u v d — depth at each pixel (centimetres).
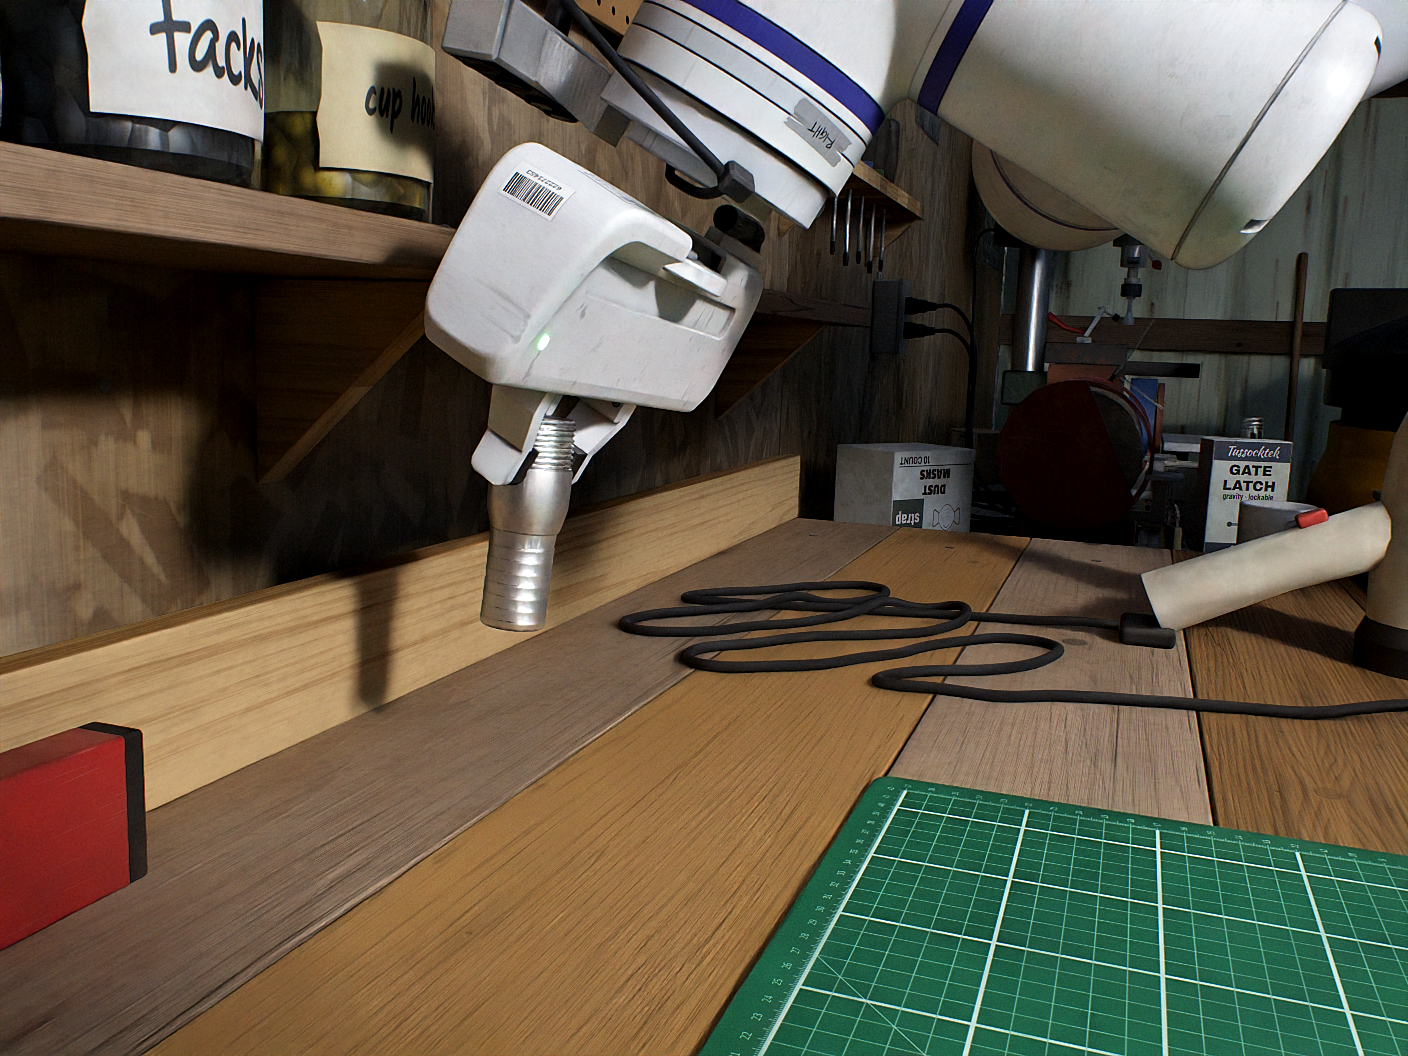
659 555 94.4
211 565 56.5
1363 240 324.2
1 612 46.1
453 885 40.9
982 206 298.7
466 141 74.1
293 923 37.9
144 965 35.1
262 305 57.4
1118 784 53.0
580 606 81.3
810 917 39.1
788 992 34.5
